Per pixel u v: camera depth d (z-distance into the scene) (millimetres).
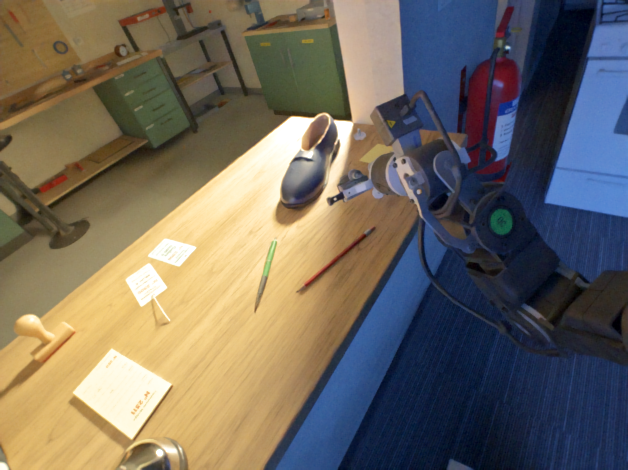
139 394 417
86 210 2912
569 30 3600
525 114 2510
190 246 627
